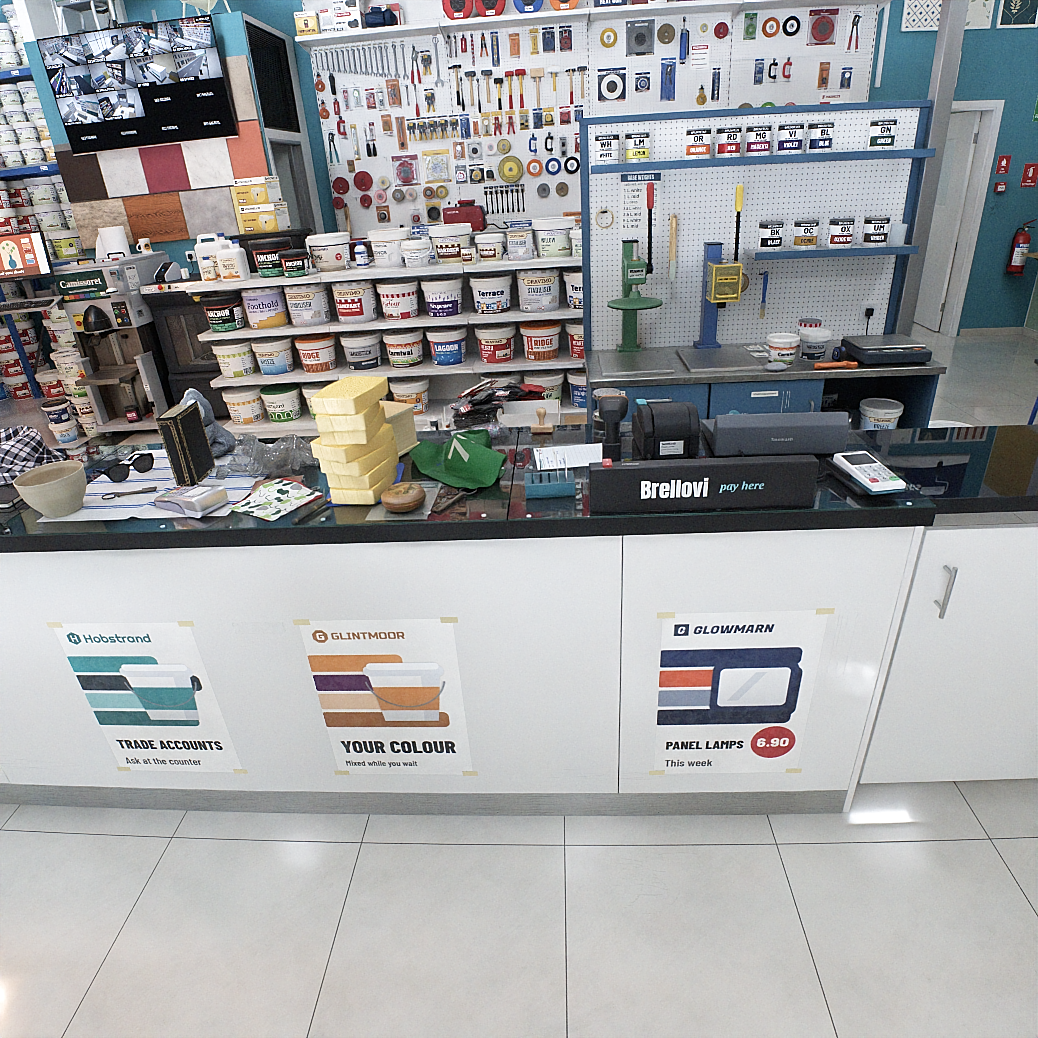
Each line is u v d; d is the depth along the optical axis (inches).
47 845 77.22
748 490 56.29
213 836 77.49
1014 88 222.55
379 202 248.32
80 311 199.76
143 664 70.12
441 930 66.03
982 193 238.30
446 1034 57.46
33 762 78.90
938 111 112.39
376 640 66.68
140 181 211.97
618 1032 56.73
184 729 74.36
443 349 186.73
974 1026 54.48
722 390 117.84
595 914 66.51
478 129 235.56
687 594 62.09
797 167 119.82
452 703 70.05
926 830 71.85
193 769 77.44
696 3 203.75
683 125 117.84
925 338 262.35
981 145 234.62
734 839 72.95
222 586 64.70
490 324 190.78
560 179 242.70
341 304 182.78
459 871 71.81
